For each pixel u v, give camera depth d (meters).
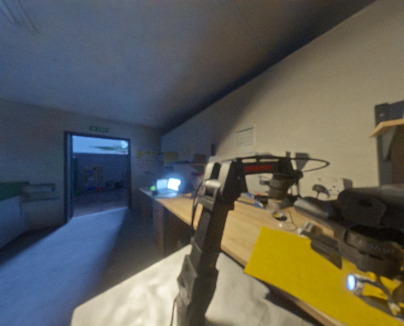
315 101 0.683
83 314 0.239
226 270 0.335
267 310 0.241
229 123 1.185
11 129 1.553
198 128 1.612
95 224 1.792
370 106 0.538
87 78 1.230
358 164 0.565
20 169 1.587
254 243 0.392
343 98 0.600
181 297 0.222
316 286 0.250
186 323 0.191
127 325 0.221
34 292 0.821
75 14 0.716
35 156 1.669
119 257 1.129
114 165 5.096
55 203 1.772
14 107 1.573
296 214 0.617
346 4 0.688
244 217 0.590
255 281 0.302
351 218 0.163
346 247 0.186
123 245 1.301
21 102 1.610
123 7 0.688
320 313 0.206
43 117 1.727
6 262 1.087
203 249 0.222
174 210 0.697
